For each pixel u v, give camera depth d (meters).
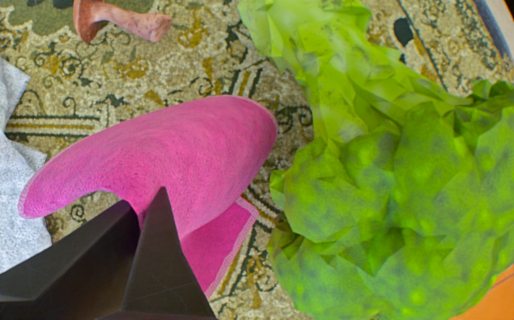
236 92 0.210
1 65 0.244
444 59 0.159
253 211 0.213
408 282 0.083
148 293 0.068
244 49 0.204
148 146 0.118
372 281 0.095
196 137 0.136
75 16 0.198
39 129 0.251
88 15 0.203
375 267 0.093
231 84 0.210
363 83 0.121
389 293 0.090
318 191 0.103
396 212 0.091
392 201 0.089
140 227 0.104
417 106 0.075
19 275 0.080
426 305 0.079
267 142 0.177
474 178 0.062
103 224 0.097
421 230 0.078
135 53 0.225
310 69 0.130
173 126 0.137
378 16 0.172
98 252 0.091
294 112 0.200
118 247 0.100
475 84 0.095
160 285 0.070
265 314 0.221
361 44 0.127
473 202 0.062
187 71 0.217
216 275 0.207
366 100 0.123
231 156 0.148
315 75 0.128
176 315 0.061
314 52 0.131
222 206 0.160
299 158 0.109
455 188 0.065
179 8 0.212
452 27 0.151
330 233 0.103
